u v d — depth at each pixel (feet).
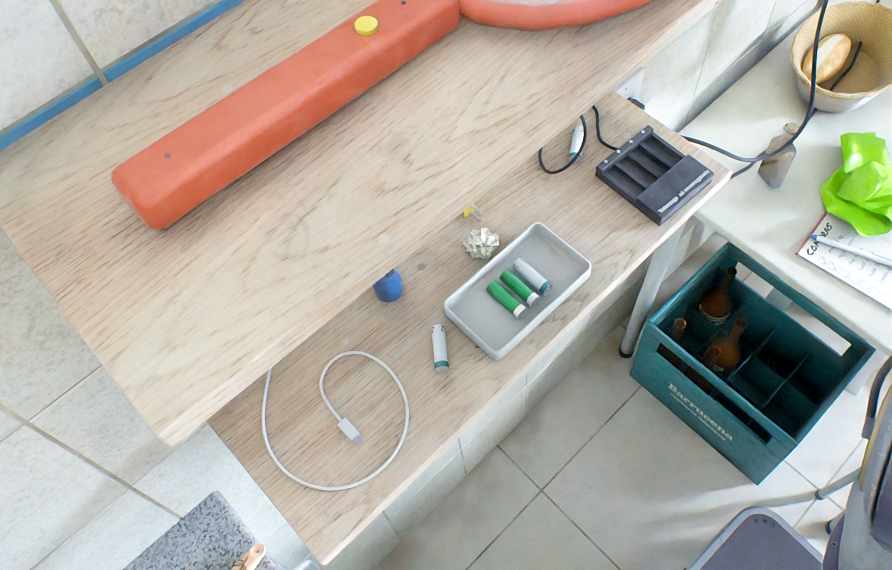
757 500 5.727
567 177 2.999
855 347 5.392
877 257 3.848
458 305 2.711
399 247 1.390
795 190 4.130
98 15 1.502
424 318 2.698
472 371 2.589
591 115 3.159
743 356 5.980
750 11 4.107
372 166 1.479
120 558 2.861
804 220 4.030
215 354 1.284
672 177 2.907
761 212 4.063
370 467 2.433
